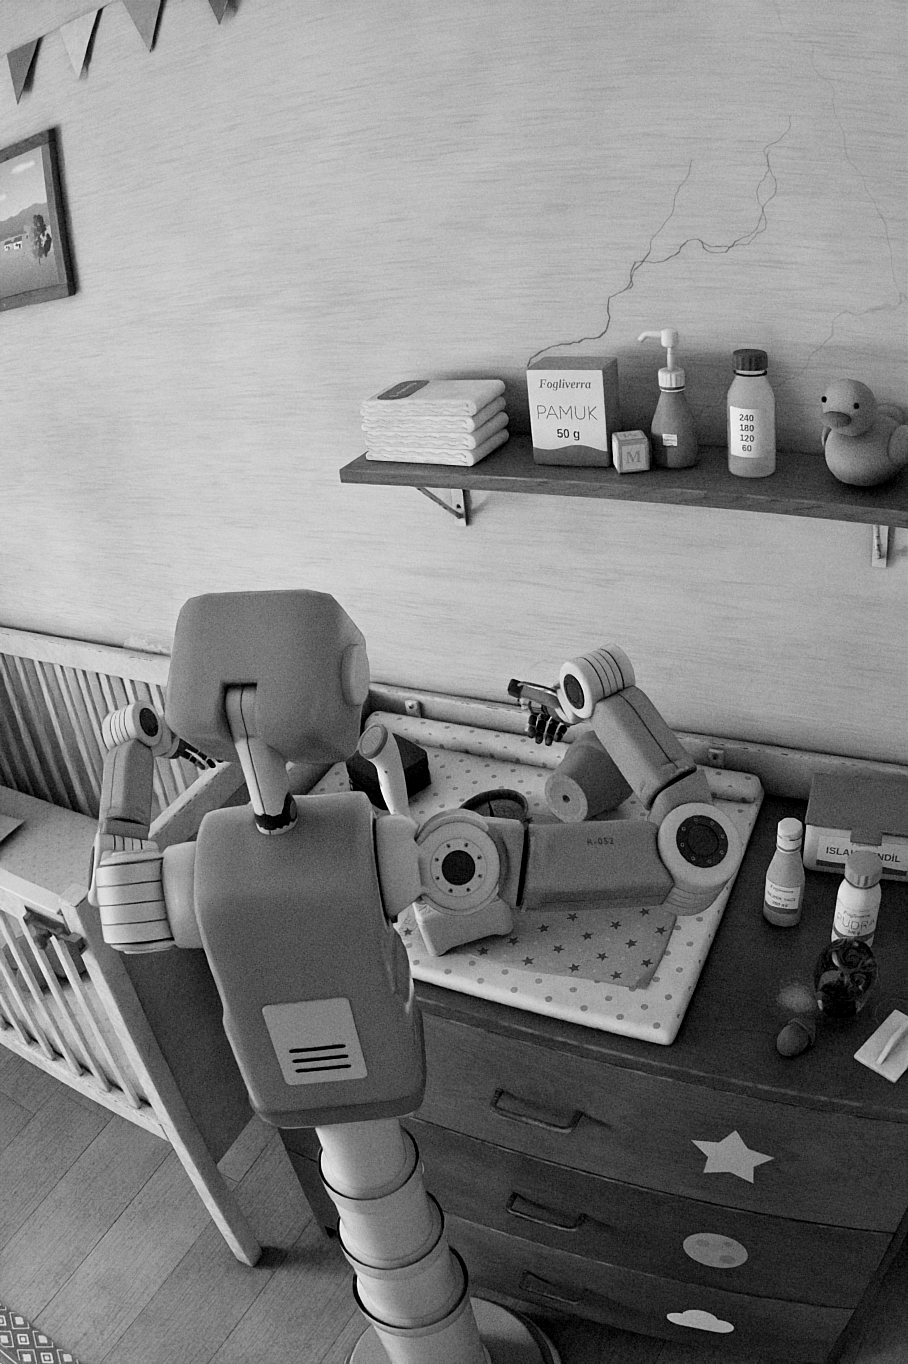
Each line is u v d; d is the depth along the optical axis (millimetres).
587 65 1114
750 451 1150
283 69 1283
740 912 1273
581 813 1375
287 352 1518
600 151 1167
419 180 1291
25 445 1894
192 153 1415
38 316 1718
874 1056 1025
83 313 1665
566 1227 1296
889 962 1152
